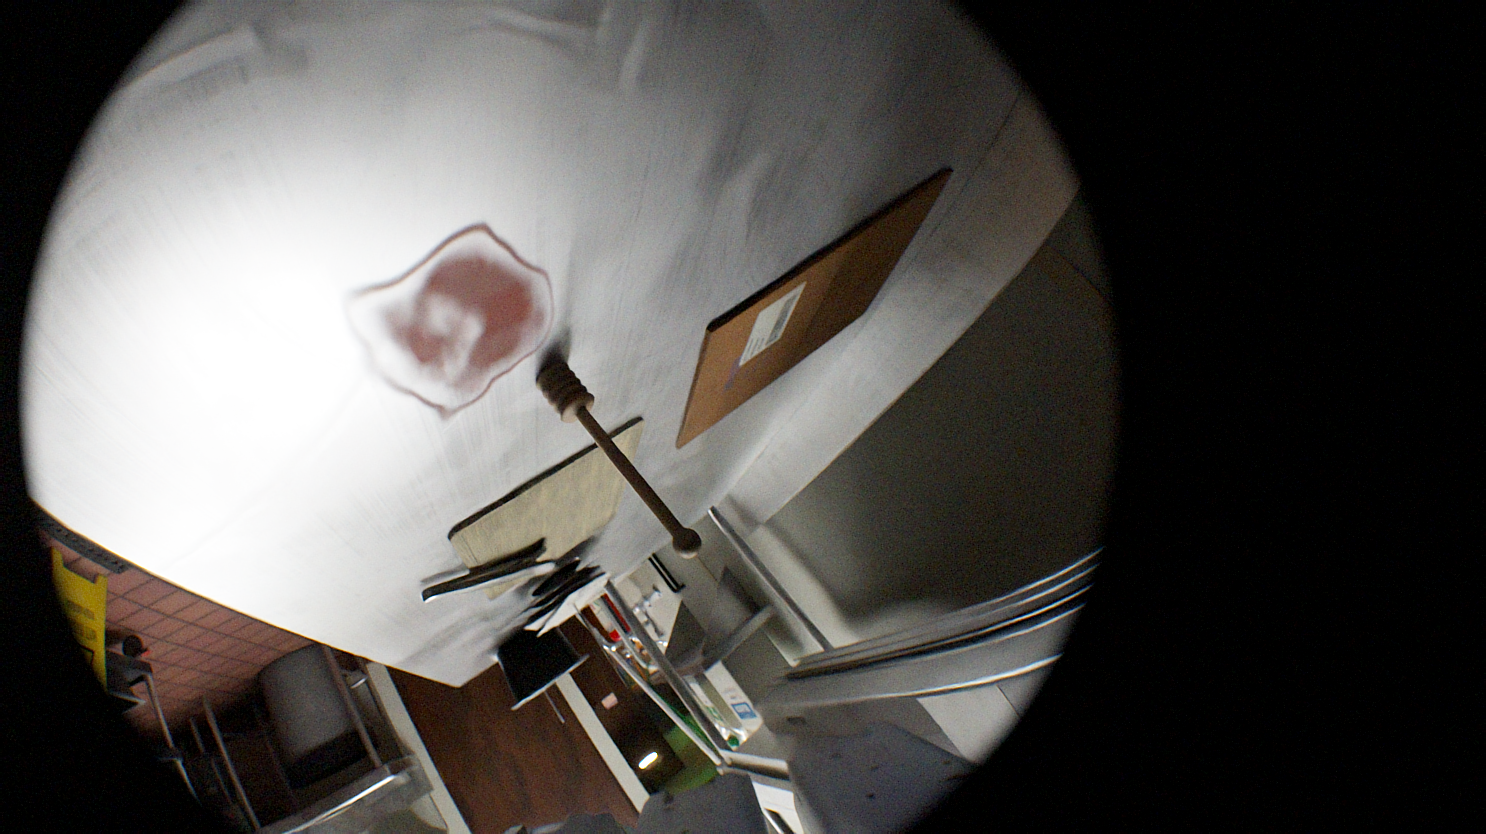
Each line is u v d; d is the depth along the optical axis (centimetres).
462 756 295.6
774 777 60.5
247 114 9.3
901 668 52.6
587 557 67.7
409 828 267.8
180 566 18.3
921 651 51.9
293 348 14.4
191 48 7.7
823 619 103.6
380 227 13.3
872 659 58.5
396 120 11.3
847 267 39.0
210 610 186.5
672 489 67.4
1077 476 47.4
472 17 10.5
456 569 38.6
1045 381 47.6
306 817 210.2
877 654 59.9
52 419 10.7
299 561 23.6
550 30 11.8
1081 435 45.6
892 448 70.4
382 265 14.2
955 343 55.6
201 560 18.8
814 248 33.1
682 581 163.5
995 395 53.6
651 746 704.1
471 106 12.2
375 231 13.3
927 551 71.9
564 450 33.4
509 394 23.8
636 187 18.2
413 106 11.3
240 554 20.2
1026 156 38.4
